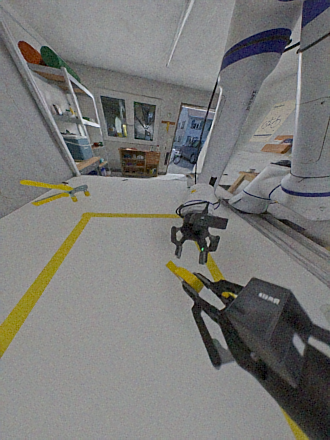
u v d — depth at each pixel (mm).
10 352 174
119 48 1373
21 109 475
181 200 694
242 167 2164
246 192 569
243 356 115
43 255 310
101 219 464
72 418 139
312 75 166
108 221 458
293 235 486
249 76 219
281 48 193
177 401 155
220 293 177
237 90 238
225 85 245
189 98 2248
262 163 1810
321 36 139
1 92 407
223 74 232
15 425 132
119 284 269
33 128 529
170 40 1181
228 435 140
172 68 1629
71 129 1944
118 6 926
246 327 86
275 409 157
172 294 262
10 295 231
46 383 156
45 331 196
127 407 148
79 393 152
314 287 312
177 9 897
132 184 841
